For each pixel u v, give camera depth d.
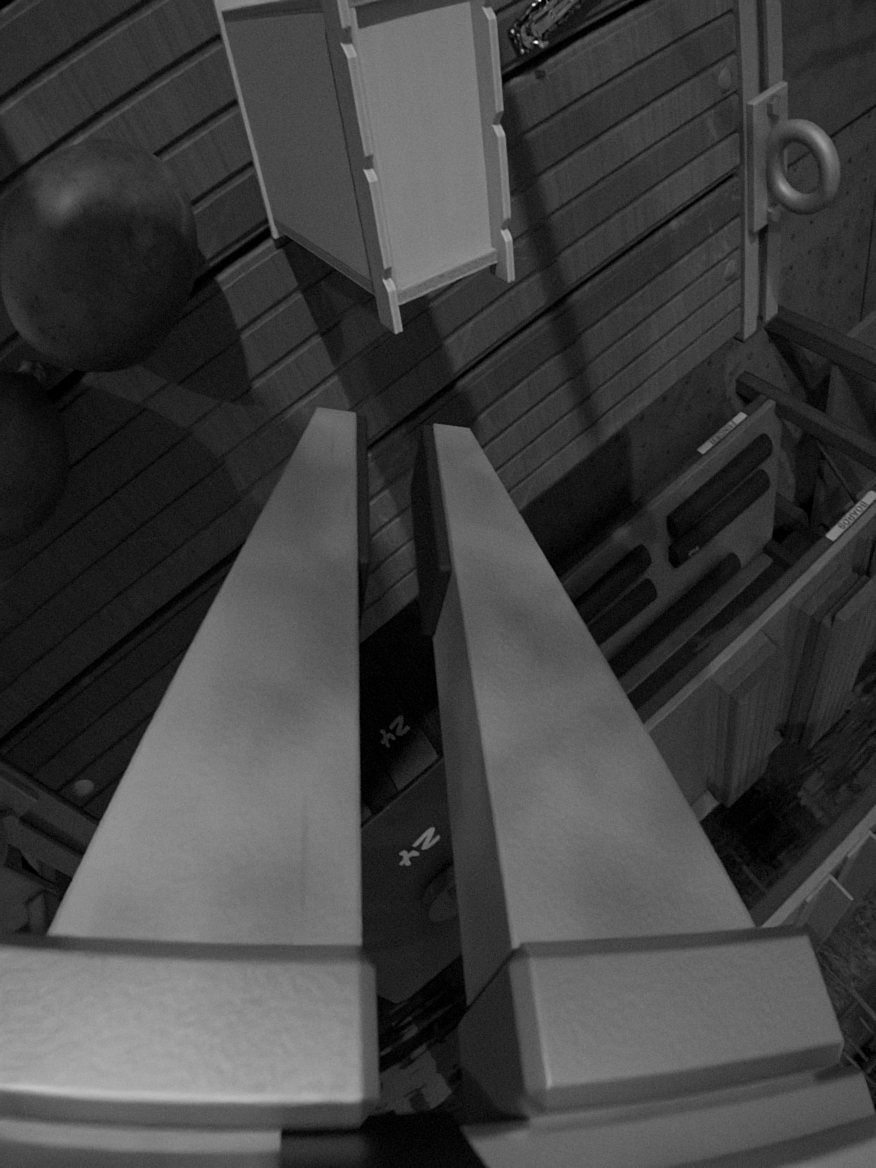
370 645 1.337
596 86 0.397
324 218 0.272
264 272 0.356
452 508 0.097
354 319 0.398
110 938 0.051
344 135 0.222
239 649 0.072
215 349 0.366
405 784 1.143
